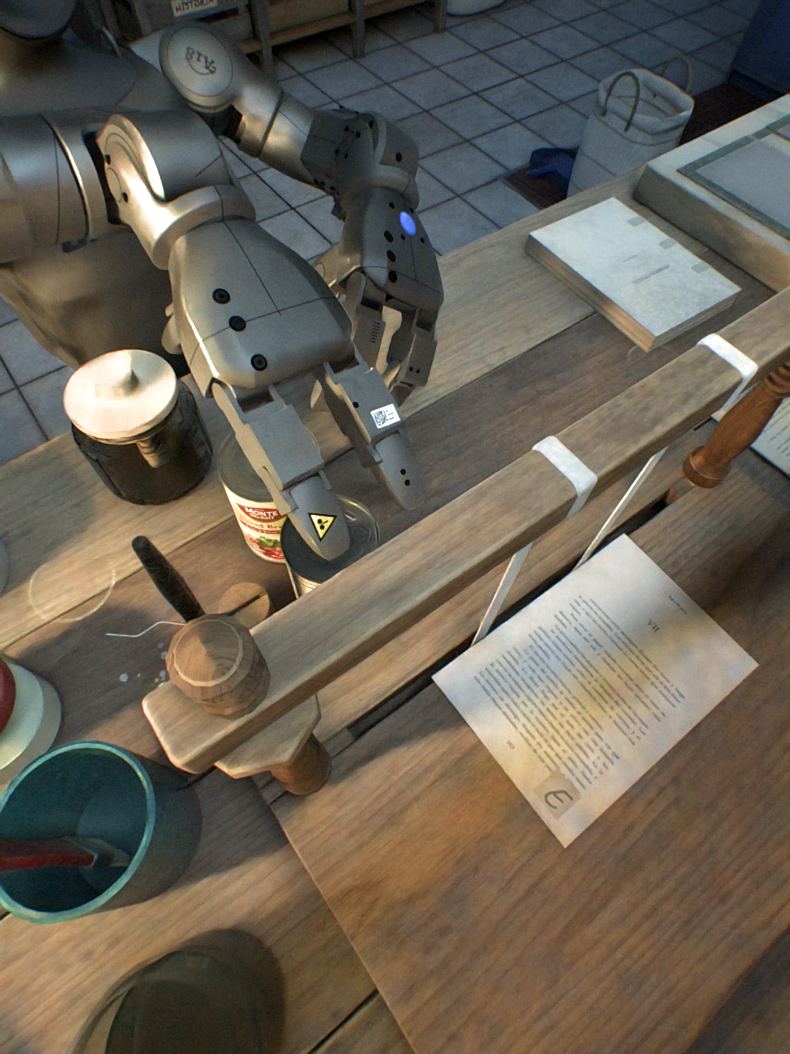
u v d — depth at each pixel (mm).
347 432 330
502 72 2765
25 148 283
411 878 361
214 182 299
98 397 451
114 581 494
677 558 472
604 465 238
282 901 388
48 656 461
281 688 192
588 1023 330
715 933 352
